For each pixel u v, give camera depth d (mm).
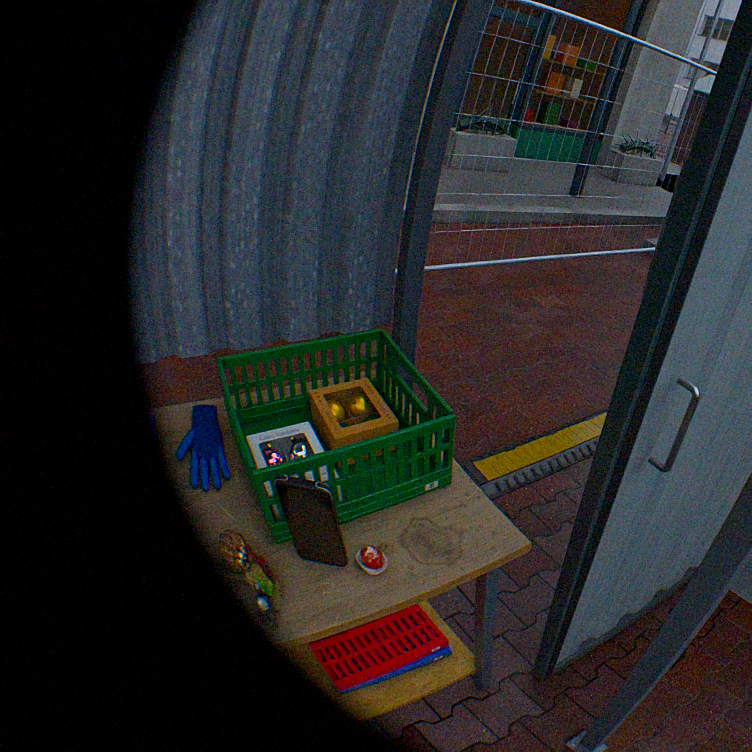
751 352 1136
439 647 931
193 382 1404
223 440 597
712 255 797
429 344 2647
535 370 2829
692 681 1287
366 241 940
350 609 483
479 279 3633
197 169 543
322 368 810
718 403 1091
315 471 556
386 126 873
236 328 713
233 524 467
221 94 542
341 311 949
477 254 4034
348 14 688
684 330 831
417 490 762
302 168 749
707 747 1018
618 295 4246
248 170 646
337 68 725
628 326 3772
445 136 959
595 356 3212
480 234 4463
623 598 1273
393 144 905
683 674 1310
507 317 3272
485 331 3013
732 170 737
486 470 1907
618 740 984
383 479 754
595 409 2687
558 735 941
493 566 716
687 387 851
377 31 769
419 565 633
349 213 884
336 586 506
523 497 1906
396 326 1068
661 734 1043
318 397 763
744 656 1440
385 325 2625
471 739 810
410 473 741
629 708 771
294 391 759
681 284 735
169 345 568
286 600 421
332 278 910
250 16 523
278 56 607
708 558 622
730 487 1510
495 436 2192
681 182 700
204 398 1385
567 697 1097
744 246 904
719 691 1264
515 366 2790
